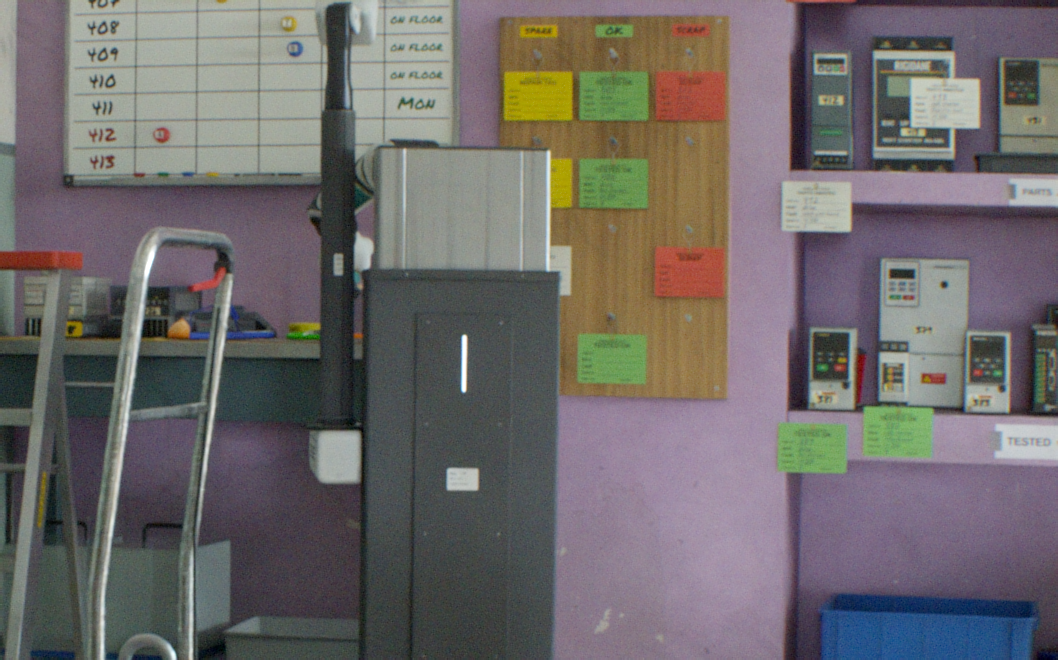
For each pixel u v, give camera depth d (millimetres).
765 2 4647
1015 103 4780
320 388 3904
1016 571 5056
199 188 5006
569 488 4827
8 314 5112
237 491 5026
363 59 4873
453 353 3805
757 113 4667
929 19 5029
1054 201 4510
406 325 3805
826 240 5129
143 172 5023
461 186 3804
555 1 4767
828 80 4620
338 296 3875
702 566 4760
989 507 5065
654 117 4707
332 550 4976
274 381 4464
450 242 3811
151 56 5001
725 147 4671
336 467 3865
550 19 4753
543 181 3803
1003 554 5062
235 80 4953
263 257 4976
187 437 5049
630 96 4712
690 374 4722
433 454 3817
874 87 4654
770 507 4713
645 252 4731
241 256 4990
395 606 3837
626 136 4726
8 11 5052
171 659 2474
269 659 4581
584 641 4839
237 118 4957
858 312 5119
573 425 4816
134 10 5005
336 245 3870
